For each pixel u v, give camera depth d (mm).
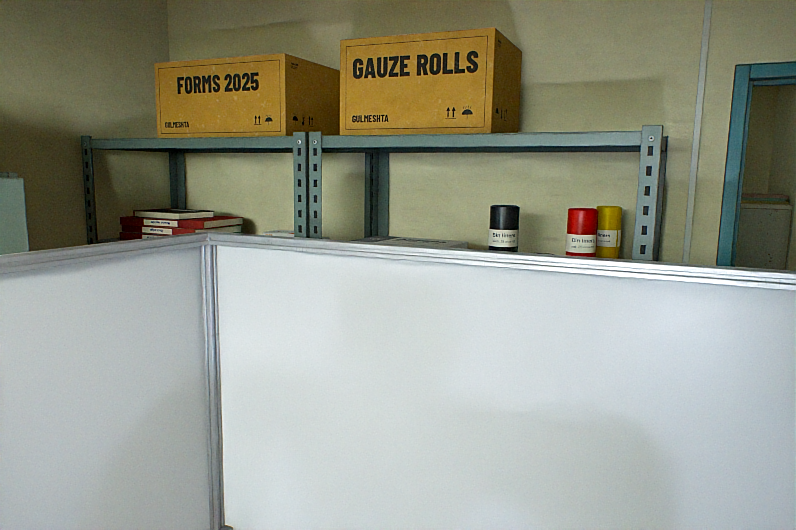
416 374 1414
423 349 1398
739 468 1150
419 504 1456
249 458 1665
